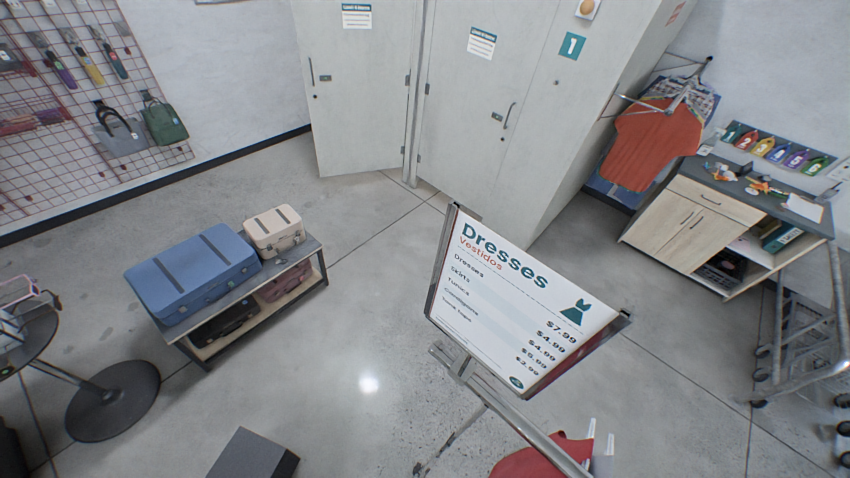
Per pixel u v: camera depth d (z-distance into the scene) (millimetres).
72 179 2525
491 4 1958
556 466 535
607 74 1748
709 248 2692
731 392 2307
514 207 2660
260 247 1936
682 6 1986
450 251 444
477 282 439
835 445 2139
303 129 3893
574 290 333
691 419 2149
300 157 3603
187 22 2521
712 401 2248
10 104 2082
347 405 1977
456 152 2772
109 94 2413
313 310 2376
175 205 2918
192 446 1758
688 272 2906
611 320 315
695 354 2482
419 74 2596
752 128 2535
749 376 2407
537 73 1987
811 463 2048
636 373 2325
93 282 2333
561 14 1745
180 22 2490
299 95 3603
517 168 2443
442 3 2160
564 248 3098
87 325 2126
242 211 2959
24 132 2196
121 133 2439
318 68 2383
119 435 1755
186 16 2497
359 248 2819
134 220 2752
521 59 2009
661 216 2811
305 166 3505
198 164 3187
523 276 373
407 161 3274
